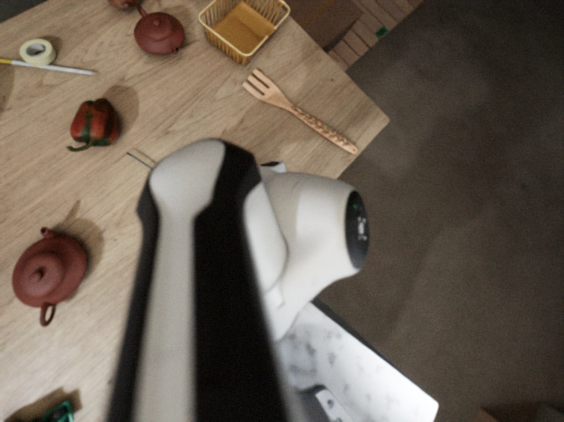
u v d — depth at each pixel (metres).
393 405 0.520
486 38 1.850
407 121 1.551
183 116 0.578
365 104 0.664
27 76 0.546
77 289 0.461
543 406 1.221
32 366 0.424
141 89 0.579
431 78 1.669
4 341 0.427
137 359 0.097
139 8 0.576
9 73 0.542
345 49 1.573
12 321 0.435
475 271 1.366
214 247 0.130
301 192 0.262
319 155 0.606
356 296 1.236
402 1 1.761
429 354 1.219
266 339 0.097
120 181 0.521
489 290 1.351
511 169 1.580
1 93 0.529
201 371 0.087
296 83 0.648
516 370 1.264
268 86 0.633
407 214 1.391
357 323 1.205
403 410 0.521
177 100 0.586
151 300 0.118
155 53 0.572
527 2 2.032
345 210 0.232
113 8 0.622
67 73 0.562
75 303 0.456
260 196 0.209
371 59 1.632
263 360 0.089
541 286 1.405
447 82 1.682
